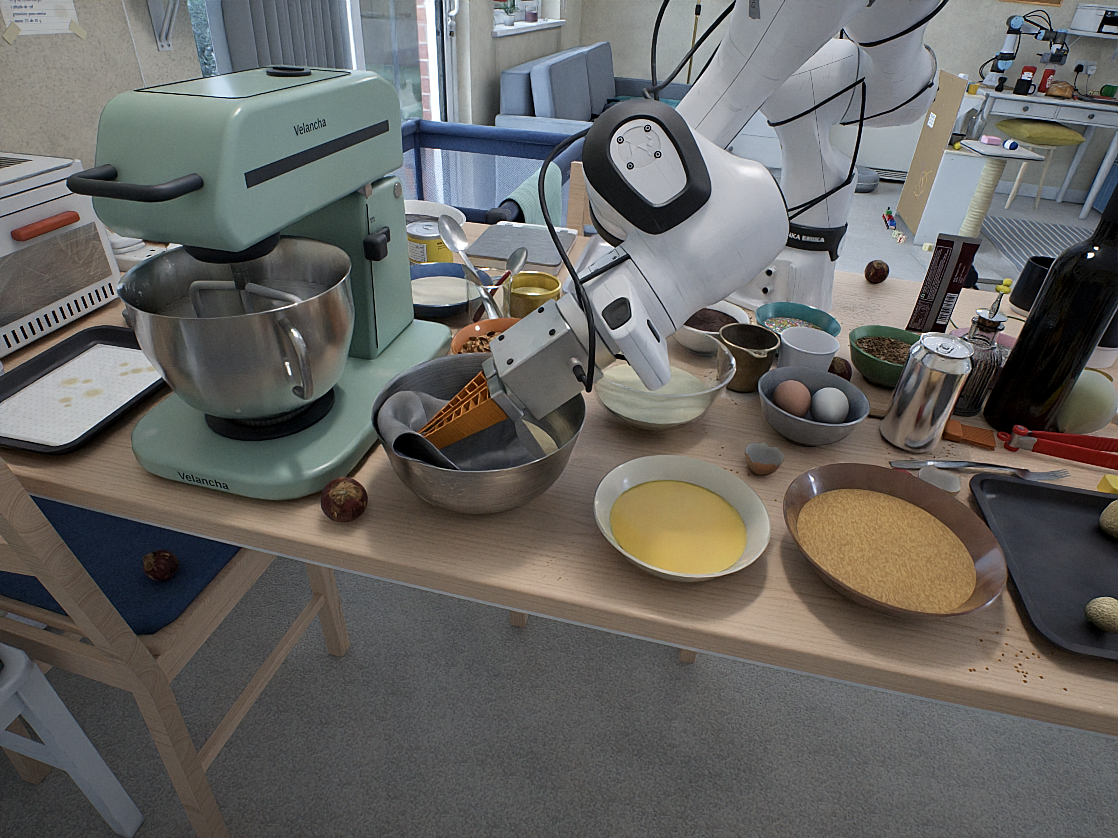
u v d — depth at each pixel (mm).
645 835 1075
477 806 1100
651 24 4894
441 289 993
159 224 506
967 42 4495
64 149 1210
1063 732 1259
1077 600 567
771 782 1158
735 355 797
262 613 1403
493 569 568
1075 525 651
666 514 608
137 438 635
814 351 846
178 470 611
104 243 902
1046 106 4178
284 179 553
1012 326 1055
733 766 1180
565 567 574
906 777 1175
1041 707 488
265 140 520
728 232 503
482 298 899
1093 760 1211
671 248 512
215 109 489
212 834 984
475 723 1224
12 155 857
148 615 826
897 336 898
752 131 4758
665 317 524
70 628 834
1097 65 4382
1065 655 519
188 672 1275
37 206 796
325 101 589
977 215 3241
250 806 1076
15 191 768
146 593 855
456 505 568
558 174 1814
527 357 528
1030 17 4331
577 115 3586
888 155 4859
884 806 1130
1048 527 647
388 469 672
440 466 556
